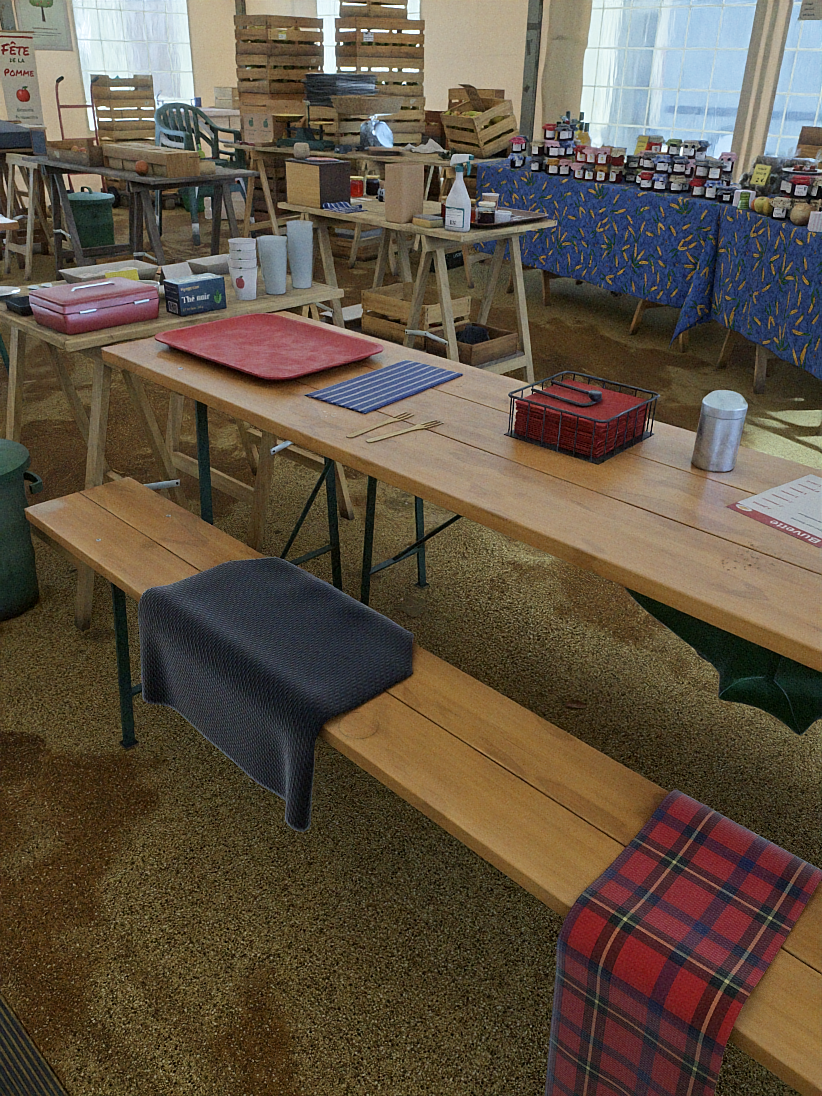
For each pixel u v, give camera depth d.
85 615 2.308
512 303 5.616
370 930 1.538
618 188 4.714
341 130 6.457
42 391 3.964
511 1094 1.298
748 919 1.010
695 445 1.392
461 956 1.497
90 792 1.813
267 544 2.756
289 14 9.029
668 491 1.313
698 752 1.957
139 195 4.870
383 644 1.461
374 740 1.266
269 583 1.623
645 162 4.632
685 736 2.003
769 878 1.057
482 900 1.599
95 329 2.057
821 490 1.325
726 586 1.074
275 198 7.393
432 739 1.271
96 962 1.473
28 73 8.195
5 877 1.621
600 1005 1.007
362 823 1.754
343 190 3.854
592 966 0.987
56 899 1.581
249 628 1.490
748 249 3.981
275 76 7.021
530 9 7.104
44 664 2.190
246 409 1.586
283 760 1.371
